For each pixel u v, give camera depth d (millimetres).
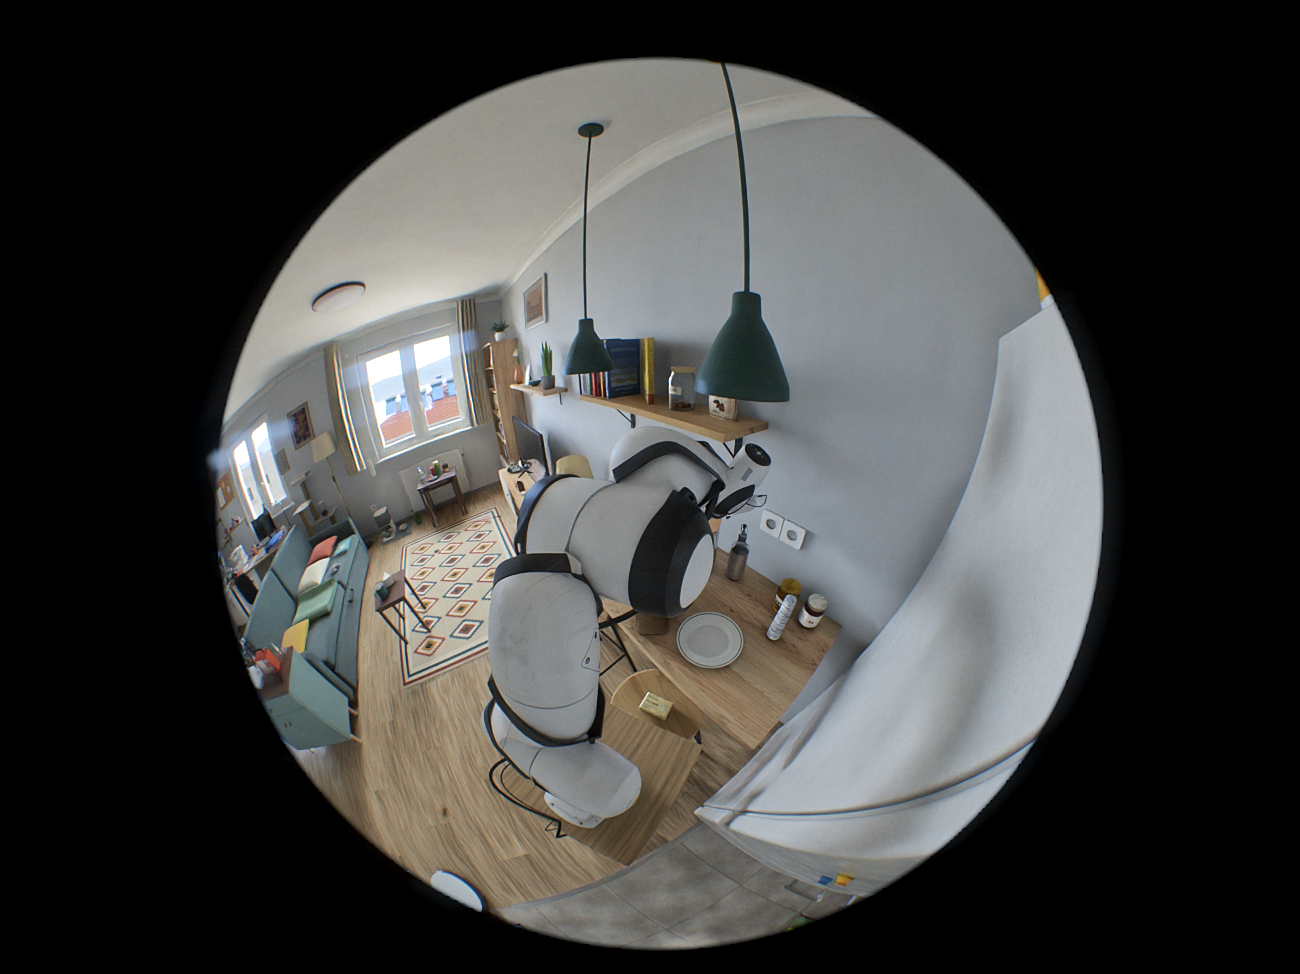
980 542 214
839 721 402
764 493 883
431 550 2380
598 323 1246
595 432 1657
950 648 178
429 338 2237
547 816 311
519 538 262
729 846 589
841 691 580
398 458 2502
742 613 856
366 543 2323
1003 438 189
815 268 468
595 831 311
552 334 1703
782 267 530
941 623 242
